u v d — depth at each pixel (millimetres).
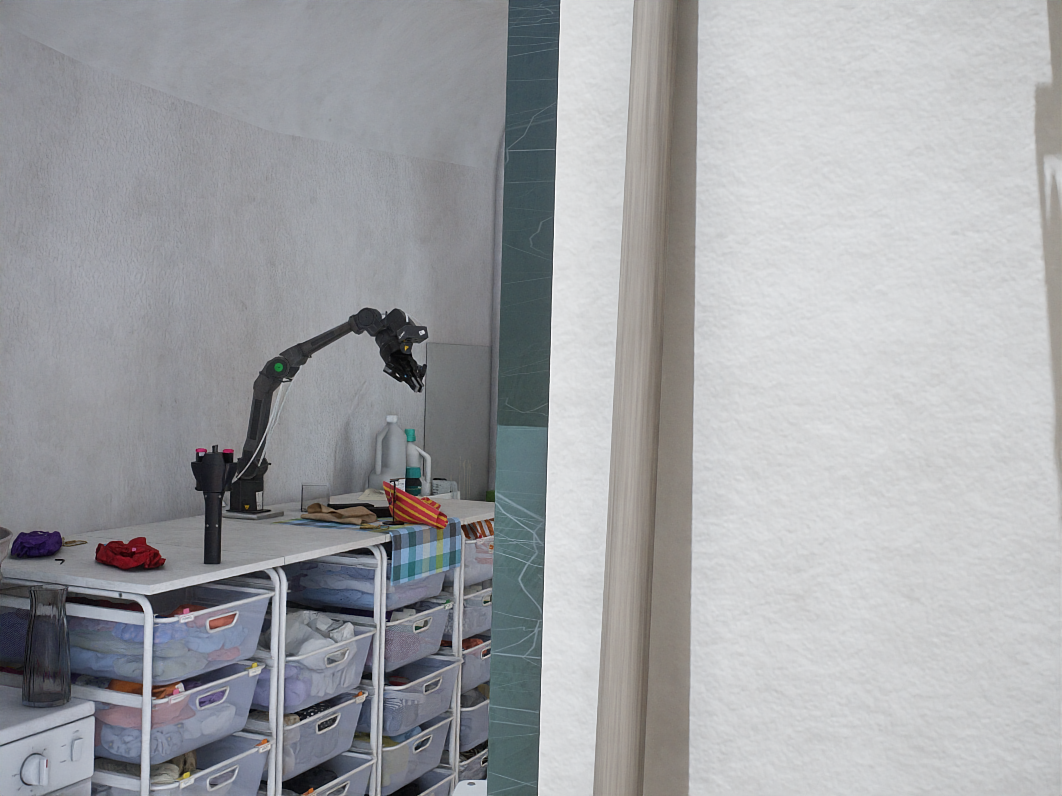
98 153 3181
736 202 724
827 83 703
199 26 3434
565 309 768
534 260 782
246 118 3729
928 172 681
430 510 3281
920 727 684
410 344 3269
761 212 718
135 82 3295
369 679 3465
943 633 679
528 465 784
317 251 4095
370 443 4437
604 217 757
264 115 3806
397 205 4555
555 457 771
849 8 698
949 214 677
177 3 3317
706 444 732
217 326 3638
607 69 756
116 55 3222
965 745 675
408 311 4654
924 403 682
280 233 3905
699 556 734
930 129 681
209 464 2581
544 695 775
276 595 2717
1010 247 664
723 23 727
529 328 783
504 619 791
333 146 4160
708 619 732
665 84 707
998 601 668
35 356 3013
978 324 671
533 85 782
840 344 701
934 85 680
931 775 682
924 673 683
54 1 3003
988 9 668
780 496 715
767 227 717
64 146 3076
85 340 3161
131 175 3293
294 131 3954
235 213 3697
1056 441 656
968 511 673
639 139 707
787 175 712
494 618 794
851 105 698
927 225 681
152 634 2355
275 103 3843
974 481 672
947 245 677
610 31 755
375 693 3114
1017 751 664
